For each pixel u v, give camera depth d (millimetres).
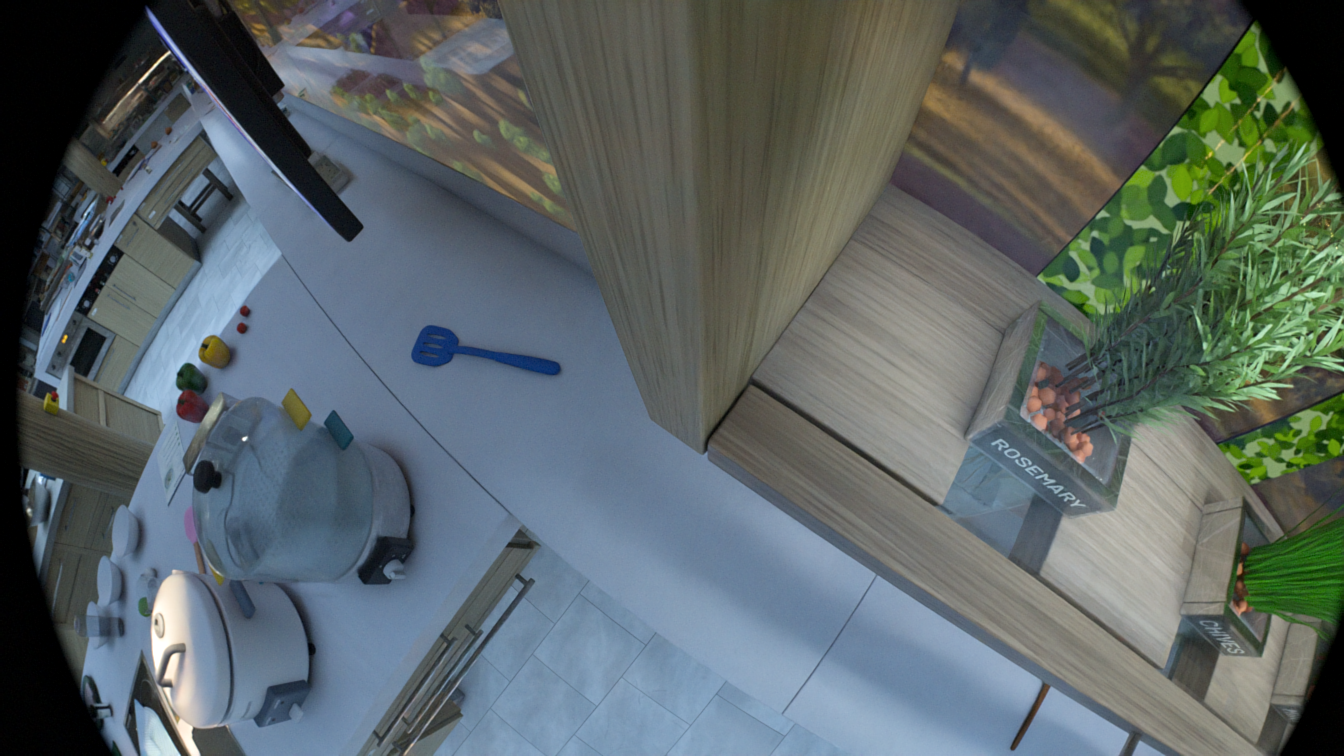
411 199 909
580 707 1322
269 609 503
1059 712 507
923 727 528
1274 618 147
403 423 712
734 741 1274
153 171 1396
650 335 140
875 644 580
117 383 1723
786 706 555
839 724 540
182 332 1974
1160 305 115
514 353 751
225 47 216
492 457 689
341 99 803
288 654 493
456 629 786
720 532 645
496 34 358
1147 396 116
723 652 586
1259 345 67
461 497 667
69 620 675
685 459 683
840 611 600
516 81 420
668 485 670
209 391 755
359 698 544
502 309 783
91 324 1344
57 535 651
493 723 1290
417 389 734
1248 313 67
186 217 2115
